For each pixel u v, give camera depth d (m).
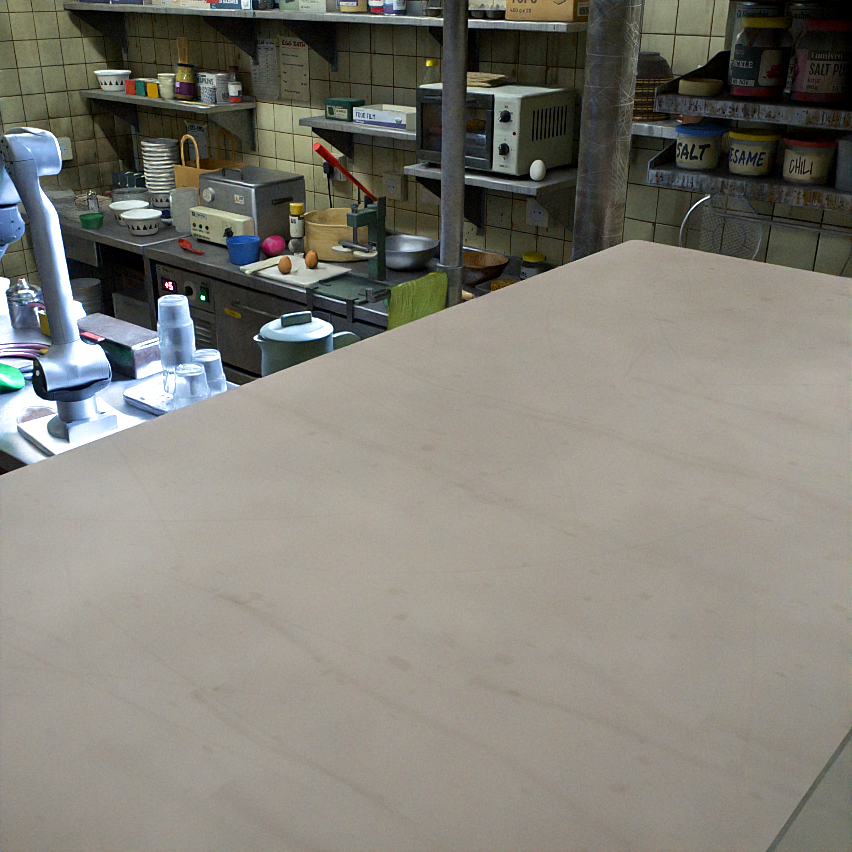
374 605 0.150
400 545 0.166
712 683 0.134
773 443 0.202
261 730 0.125
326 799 0.115
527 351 0.251
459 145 1.307
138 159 4.317
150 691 0.132
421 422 0.211
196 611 0.148
